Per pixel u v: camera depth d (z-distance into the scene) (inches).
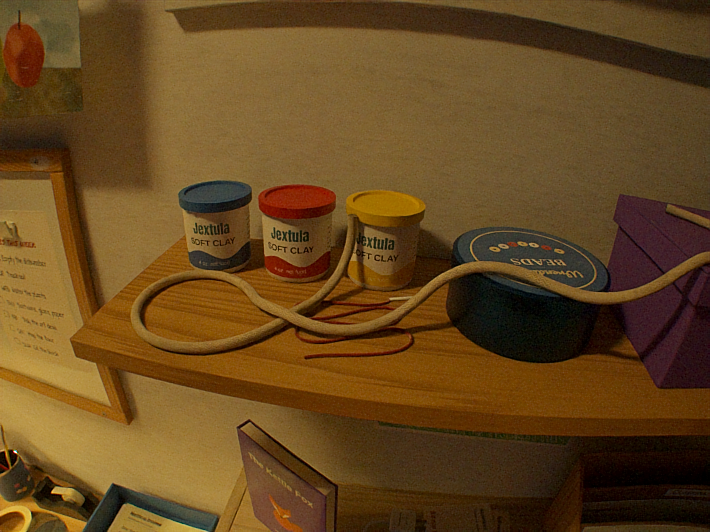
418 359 12.26
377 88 15.63
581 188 15.96
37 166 18.36
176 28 15.47
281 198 15.39
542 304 11.24
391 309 14.42
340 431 23.62
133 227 19.89
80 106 15.23
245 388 11.26
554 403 10.63
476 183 16.63
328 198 15.59
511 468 23.26
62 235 19.94
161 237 19.88
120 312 13.36
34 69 14.71
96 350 11.76
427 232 17.82
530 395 10.94
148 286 14.33
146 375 11.78
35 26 13.88
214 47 15.69
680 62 12.96
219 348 11.91
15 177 19.24
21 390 28.78
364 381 11.35
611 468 19.87
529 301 11.32
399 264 15.10
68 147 18.52
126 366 11.79
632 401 10.50
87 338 11.95
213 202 14.57
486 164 16.24
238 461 26.51
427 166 16.65
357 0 13.74
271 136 17.03
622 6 12.10
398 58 15.02
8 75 14.97
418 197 17.24
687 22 11.85
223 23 15.21
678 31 12.04
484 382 11.43
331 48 15.20
